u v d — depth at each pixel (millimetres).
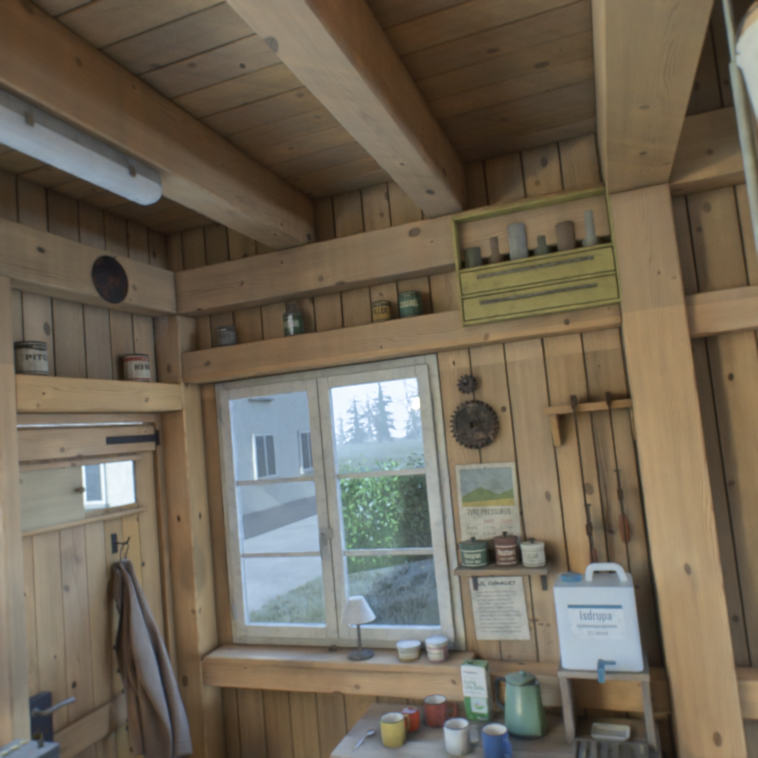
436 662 2414
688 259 2299
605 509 2357
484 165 2583
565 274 2249
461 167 2547
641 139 1795
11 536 1994
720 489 2228
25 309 2307
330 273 2647
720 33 2297
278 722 2789
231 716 2873
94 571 2477
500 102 2126
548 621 2409
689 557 2073
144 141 1782
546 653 2406
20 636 1983
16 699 1946
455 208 2425
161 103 1876
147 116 1807
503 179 2551
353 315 2756
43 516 2269
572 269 2242
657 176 2095
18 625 1981
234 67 1790
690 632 2062
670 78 1475
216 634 2907
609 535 2348
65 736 2245
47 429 2327
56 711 2245
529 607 2436
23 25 1429
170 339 2919
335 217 2809
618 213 2201
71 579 2371
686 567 2075
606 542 2373
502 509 2484
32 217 2384
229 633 2897
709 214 2283
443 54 1821
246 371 2772
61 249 2317
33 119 1448
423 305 2644
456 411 2543
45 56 1479
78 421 2462
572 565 2390
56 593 2302
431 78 1941
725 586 2208
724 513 2220
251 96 1949
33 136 1458
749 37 660
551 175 2486
